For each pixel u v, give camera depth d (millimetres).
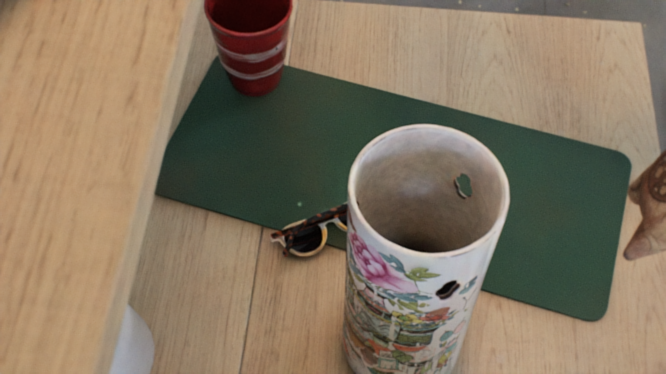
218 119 1060
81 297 297
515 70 1114
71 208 317
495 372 885
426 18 1164
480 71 1112
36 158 330
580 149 1039
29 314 293
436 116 1065
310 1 1181
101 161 329
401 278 668
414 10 1173
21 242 309
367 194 739
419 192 773
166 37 365
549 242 966
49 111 342
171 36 365
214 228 978
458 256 637
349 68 1114
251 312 921
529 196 1001
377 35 1146
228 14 1046
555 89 1097
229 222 983
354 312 780
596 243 966
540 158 1031
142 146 333
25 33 366
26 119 340
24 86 349
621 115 1074
